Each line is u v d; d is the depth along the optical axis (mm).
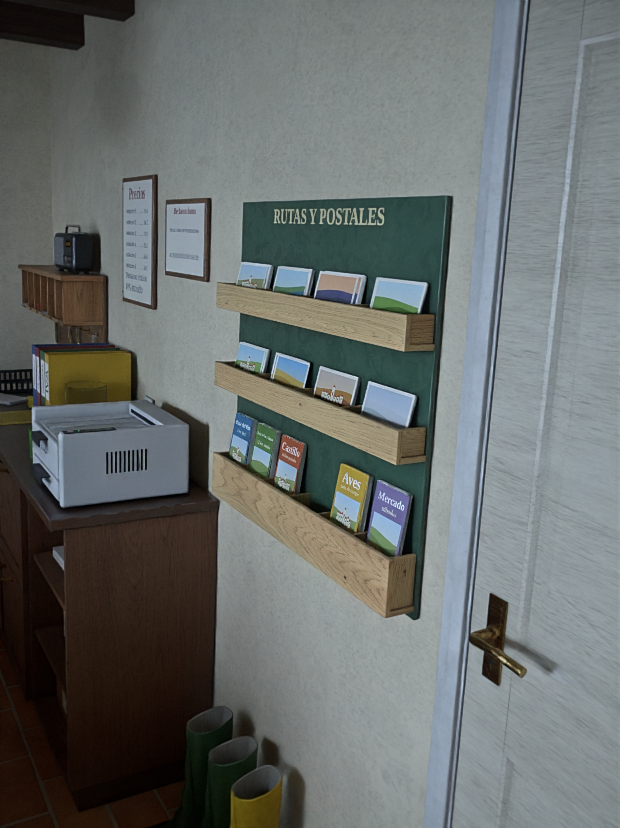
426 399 1432
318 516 1664
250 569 2157
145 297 2709
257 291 1835
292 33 1791
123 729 2310
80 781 2275
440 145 1379
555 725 1234
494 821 1369
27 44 3647
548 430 1221
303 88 1764
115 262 3036
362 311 1471
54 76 3648
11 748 2585
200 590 2345
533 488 1244
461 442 1357
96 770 2294
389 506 1518
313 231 1733
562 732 1222
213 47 2158
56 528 2082
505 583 1309
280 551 1997
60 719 2568
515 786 1335
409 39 1434
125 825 2276
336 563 1608
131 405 2516
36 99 3712
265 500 1868
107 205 3074
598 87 1102
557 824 1250
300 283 1763
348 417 1535
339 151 1655
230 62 2073
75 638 2181
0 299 3808
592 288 1126
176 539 2273
